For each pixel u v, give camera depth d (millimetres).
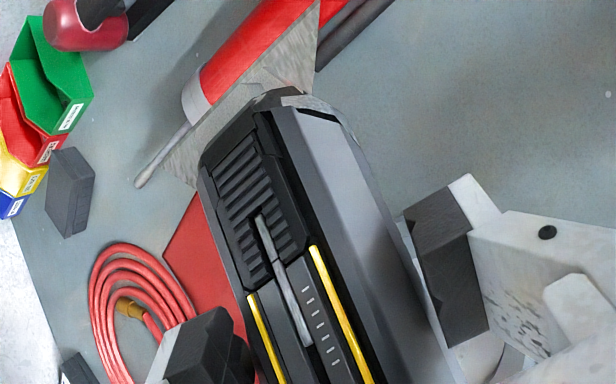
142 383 711
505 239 54
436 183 389
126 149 603
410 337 71
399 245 82
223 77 415
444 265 63
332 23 408
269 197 77
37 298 905
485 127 356
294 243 74
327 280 71
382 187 417
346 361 68
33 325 876
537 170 341
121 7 457
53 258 793
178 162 110
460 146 371
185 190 555
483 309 65
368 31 392
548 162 335
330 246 73
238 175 80
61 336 848
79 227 678
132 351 705
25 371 828
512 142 347
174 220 578
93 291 717
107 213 659
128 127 591
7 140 667
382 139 407
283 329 74
